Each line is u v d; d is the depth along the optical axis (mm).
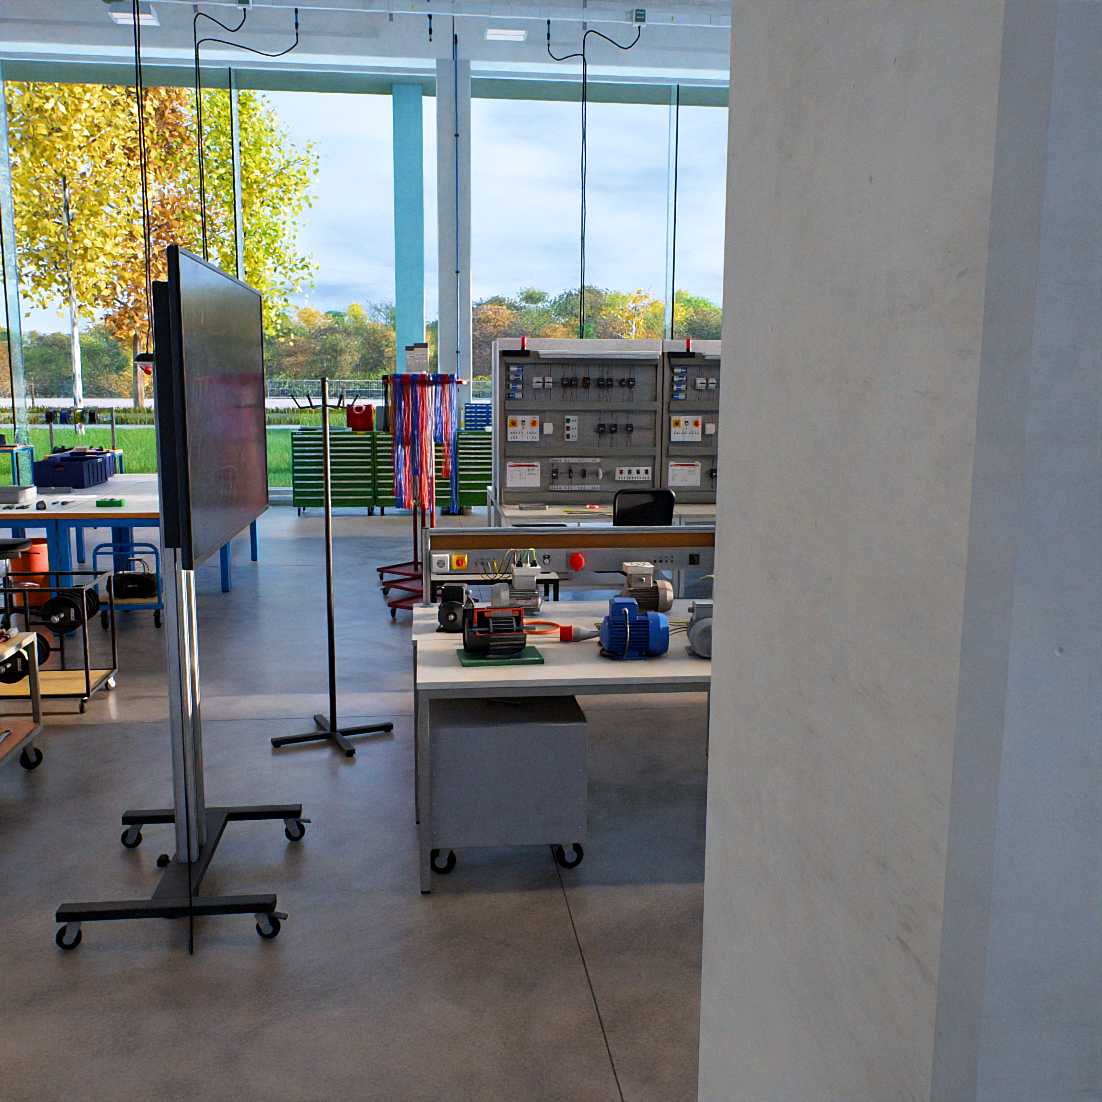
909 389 543
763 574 780
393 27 14009
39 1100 2631
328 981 3161
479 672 3705
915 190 534
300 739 5216
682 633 4305
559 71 14655
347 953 3317
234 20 13849
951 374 500
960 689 497
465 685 3599
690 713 5760
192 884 3471
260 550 11233
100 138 31080
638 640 3873
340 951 3328
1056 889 503
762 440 779
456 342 14725
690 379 8857
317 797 4561
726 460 871
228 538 3373
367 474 14047
